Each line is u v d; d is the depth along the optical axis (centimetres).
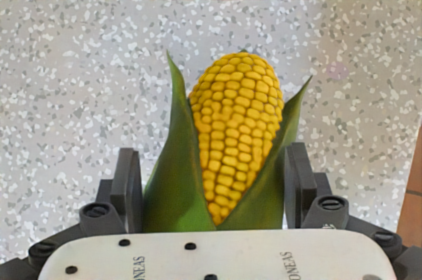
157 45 38.7
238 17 38.4
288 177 29.2
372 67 37.6
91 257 22.0
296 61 38.0
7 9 39.6
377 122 37.4
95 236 24.5
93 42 39.1
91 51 39.0
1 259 38.8
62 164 38.8
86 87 38.9
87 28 39.1
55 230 38.6
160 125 38.5
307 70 37.9
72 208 38.6
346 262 21.3
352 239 22.6
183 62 38.5
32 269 24.3
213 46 38.4
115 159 38.6
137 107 38.6
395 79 37.5
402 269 23.9
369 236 25.1
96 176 38.6
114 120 38.7
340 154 37.5
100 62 38.9
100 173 38.6
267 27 38.2
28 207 38.9
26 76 39.3
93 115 38.8
